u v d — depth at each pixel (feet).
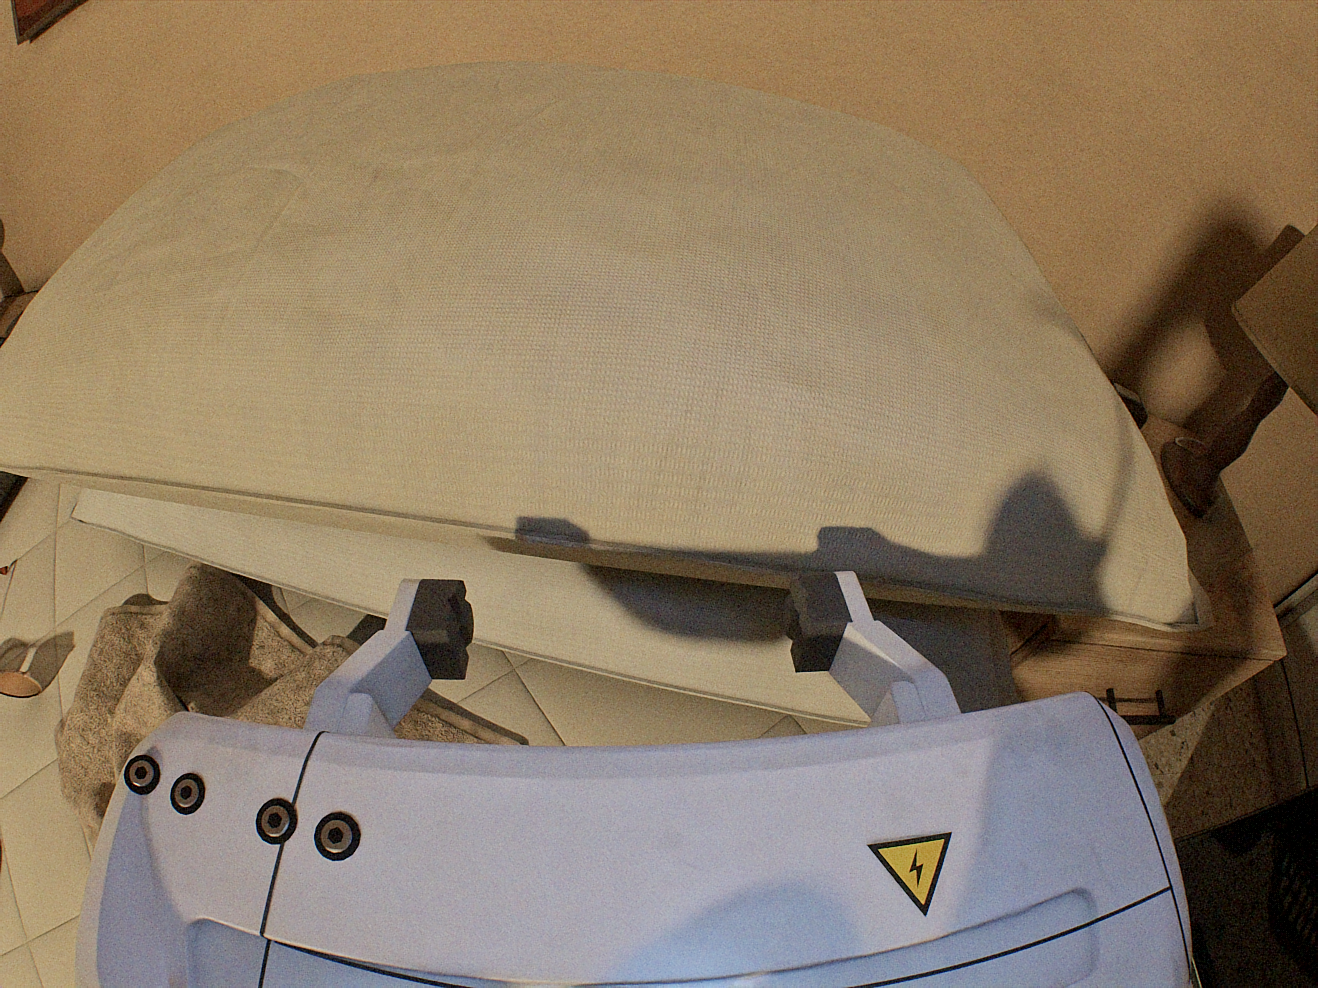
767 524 0.539
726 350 0.489
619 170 0.566
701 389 0.486
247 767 0.249
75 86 1.121
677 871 0.239
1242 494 2.439
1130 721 1.638
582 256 0.503
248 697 0.902
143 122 1.426
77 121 1.284
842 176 0.643
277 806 0.235
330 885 0.212
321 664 0.912
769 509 0.528
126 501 0.880
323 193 0.547
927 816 0.258
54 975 0.442
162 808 0.214
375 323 0.485
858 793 0.270
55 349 0.462
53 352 0.462
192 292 0.476
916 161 0.827
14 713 0.756
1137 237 1.571
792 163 0.625
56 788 0.708
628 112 0.681
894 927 0.215
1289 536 2.604
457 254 0.502
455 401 0.488
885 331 0.513
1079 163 1.434
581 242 0.508
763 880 0.236
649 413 0.488
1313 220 1.124
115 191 1.687
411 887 0.220
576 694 1.086
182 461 0.521
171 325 0.467
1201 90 1.012
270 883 0.204
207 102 1.439
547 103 0.694
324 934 0.192
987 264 0.630
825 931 0.216
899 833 0.252
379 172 0.566
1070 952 0.196
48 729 0.776
